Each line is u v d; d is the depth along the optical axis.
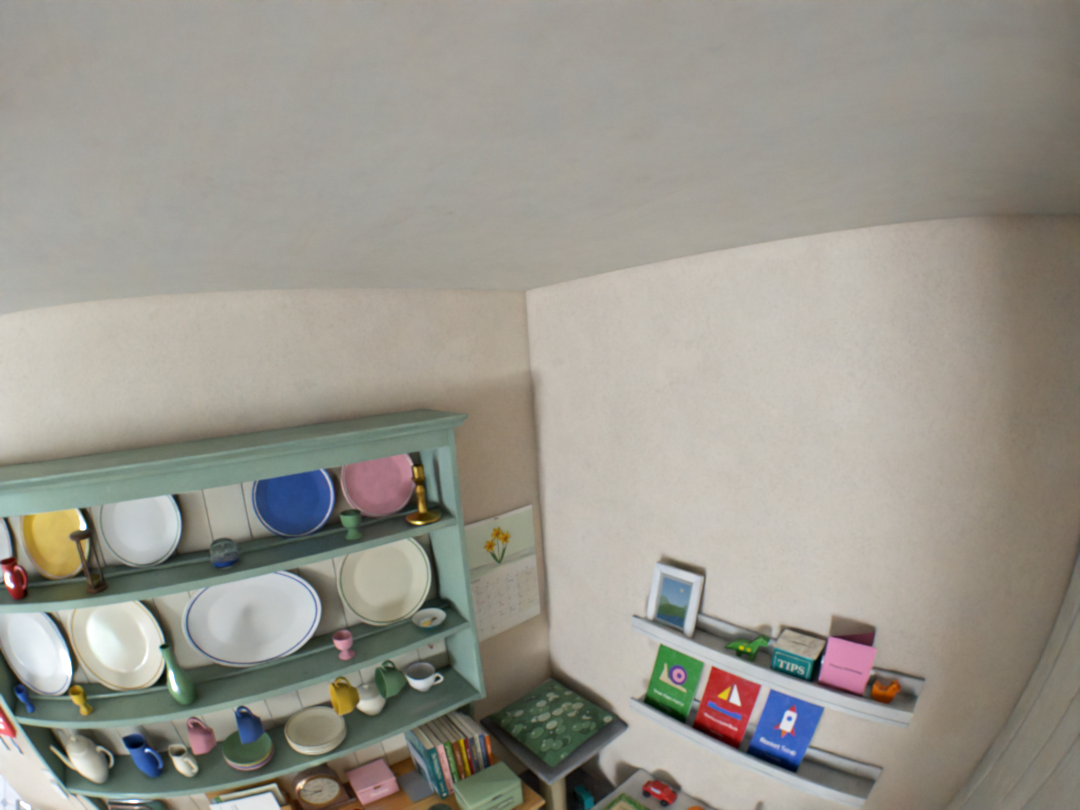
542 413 1.471
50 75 0.116
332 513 1.076
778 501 0.877
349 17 0.193
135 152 0.262
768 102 0.306
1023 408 0.474
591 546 1.352
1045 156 0.226
